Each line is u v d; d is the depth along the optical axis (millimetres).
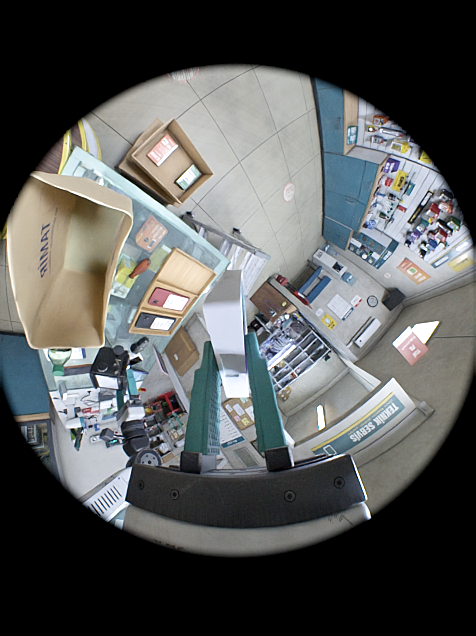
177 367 2085
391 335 1986
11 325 409
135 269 303
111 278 128
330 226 2271
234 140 704
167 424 3924
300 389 3199
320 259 3204
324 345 3002
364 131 577
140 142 342
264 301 2708
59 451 372
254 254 853
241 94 400
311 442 997
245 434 1364
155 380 2922
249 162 920
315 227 2423
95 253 220
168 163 497
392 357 1521
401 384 987
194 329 2071
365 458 645
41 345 89
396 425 621
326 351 2927
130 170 419
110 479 105
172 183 597
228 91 363
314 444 975
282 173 1161
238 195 1156
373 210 1404
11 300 366
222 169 875
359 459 678
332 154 977
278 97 460
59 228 109
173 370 2159
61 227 115
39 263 81
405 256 1438
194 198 963
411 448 382
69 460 384
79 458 455
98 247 217
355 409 899
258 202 1340
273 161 1000
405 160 501
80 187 64
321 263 3271
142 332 470
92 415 623
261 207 1416
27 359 457
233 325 92
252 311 3461
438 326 869
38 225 58
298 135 824
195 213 1075
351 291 2970
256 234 1713
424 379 711
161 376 2964
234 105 464
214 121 528
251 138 735
